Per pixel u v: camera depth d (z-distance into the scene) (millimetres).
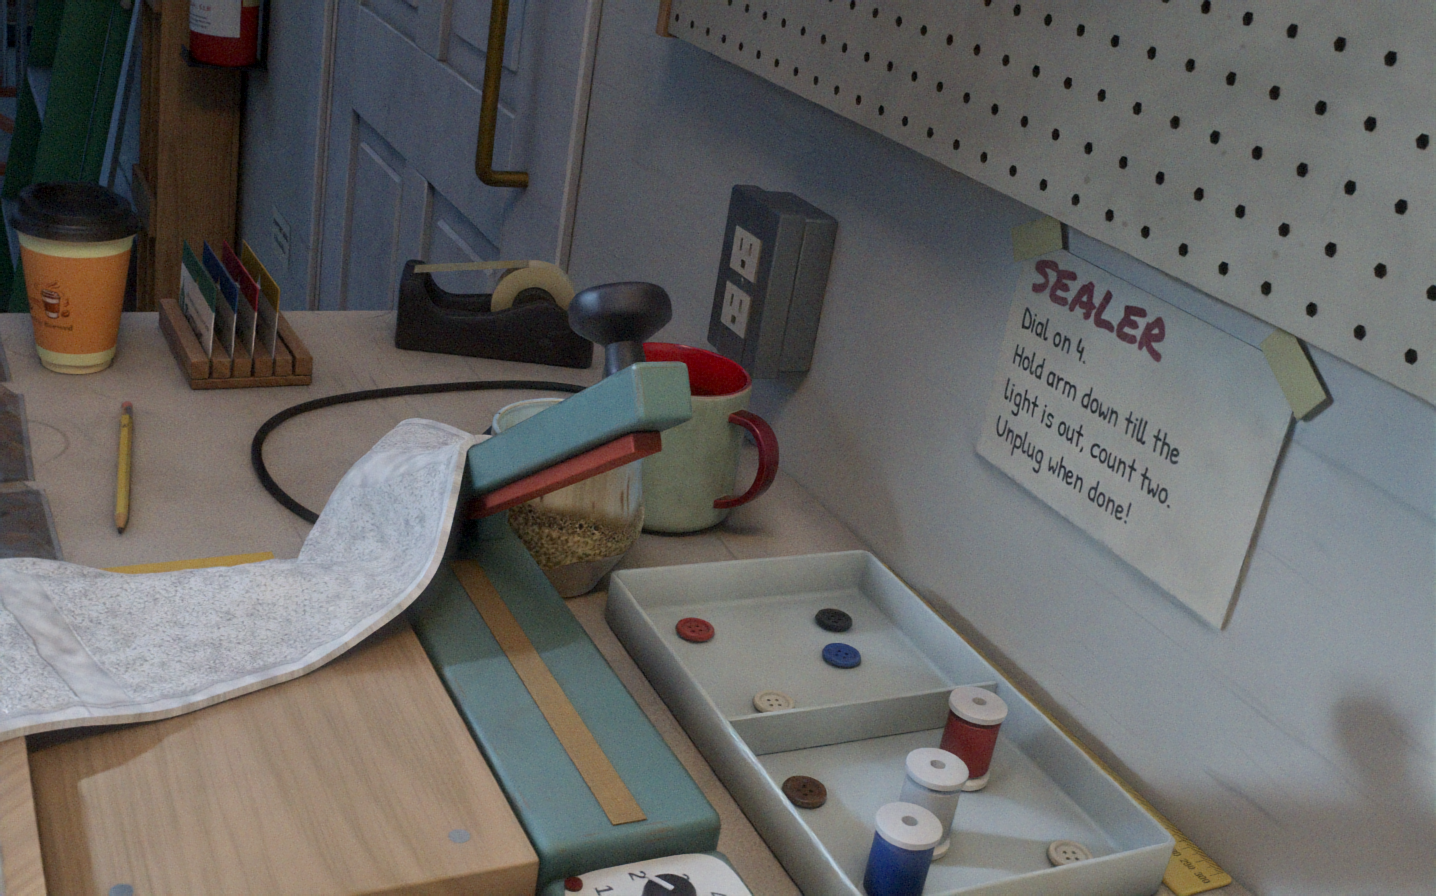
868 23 871
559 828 560
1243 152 630
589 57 1308
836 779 719
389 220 1923
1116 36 696
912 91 836
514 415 845
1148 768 753
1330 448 646
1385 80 566
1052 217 792
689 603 847
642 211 1243
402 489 707
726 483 933
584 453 577
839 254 984
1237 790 701
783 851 653
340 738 587
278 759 568
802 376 1031
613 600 811
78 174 2800
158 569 795
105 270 979
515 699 633
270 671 612
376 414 1028
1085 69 713
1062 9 725
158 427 954
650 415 523
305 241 2248
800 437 1037
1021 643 837
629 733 624
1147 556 742
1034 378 812
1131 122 687
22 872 473
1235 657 699
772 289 975
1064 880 642
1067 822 716
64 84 2730
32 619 601
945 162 813
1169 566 729
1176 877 690
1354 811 642
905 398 925
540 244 1409
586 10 1292
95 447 914
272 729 584
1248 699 693
